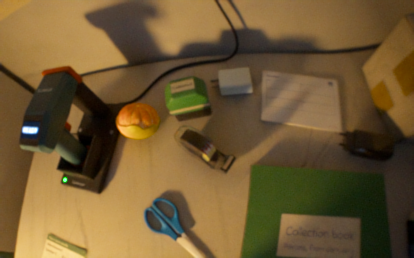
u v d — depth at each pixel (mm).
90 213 464
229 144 391
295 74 363
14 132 635
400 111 248
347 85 317
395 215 245
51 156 552
